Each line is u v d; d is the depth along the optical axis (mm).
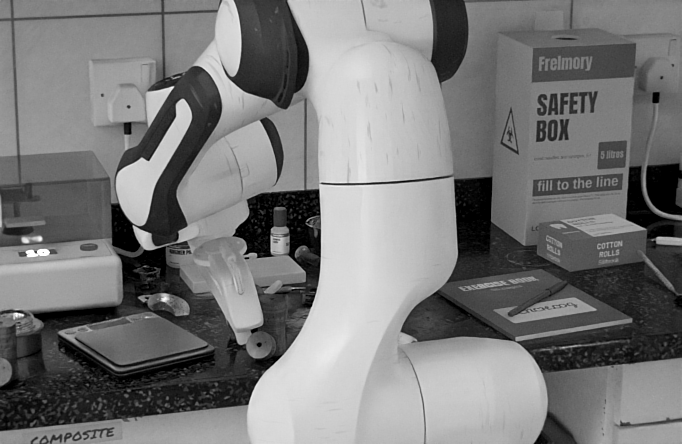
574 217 2339
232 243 1923
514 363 1379
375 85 1313
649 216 2478
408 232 1318
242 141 1752
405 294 1321
